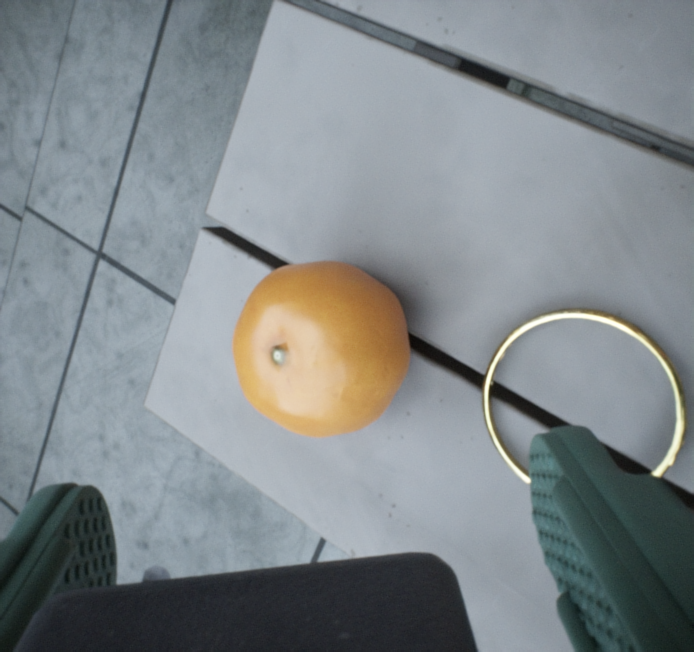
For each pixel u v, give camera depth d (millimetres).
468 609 270
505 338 246
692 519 111
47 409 1485
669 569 99
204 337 312
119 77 1288
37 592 114
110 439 1413
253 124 288
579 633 123
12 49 1403
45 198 1411
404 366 243
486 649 269
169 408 326
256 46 1152
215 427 315
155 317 1321
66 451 1475
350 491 287
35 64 1380
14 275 1480
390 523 281
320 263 245
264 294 238
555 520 135
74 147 1359
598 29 225
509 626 263
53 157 1387
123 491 1414
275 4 276
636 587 98
